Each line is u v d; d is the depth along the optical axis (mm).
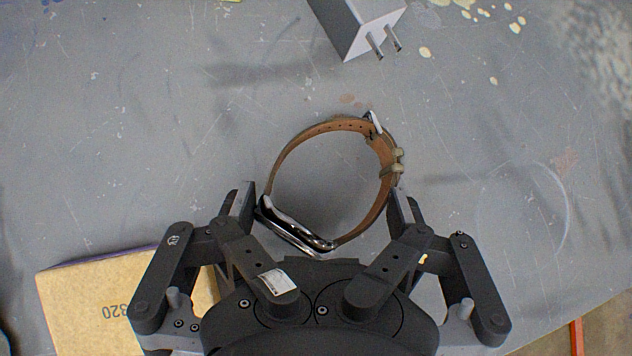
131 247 220
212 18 228
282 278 124
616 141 263
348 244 236
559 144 255
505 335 113
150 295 122
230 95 229
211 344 109
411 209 188
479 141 247
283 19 233
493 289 131
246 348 84
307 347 80
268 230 230
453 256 152
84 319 191
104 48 219
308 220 233
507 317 119
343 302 119
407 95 242
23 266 210
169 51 224
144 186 222
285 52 233
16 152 211
